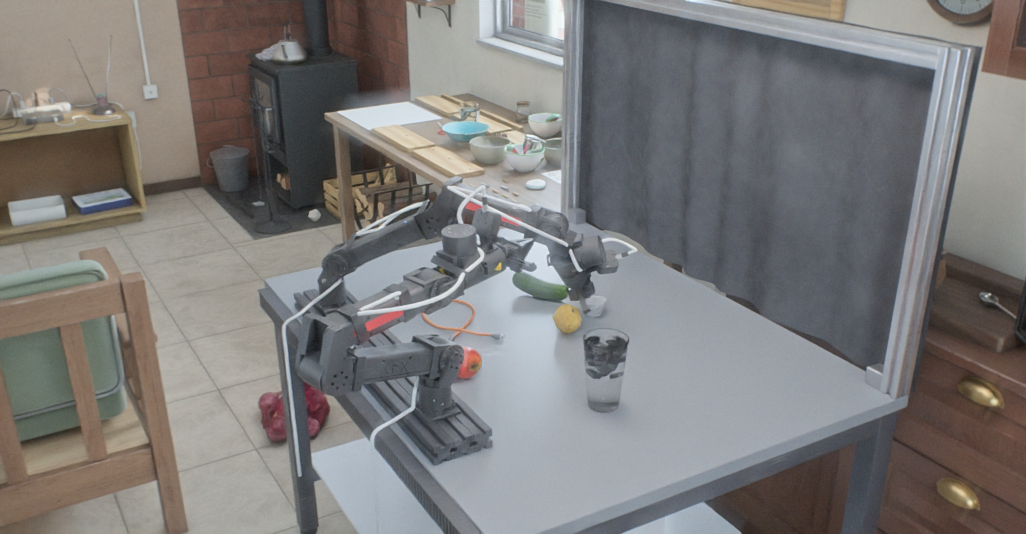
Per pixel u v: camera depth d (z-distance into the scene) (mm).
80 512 2915
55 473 2580
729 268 2367
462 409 1841
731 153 2273
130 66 5293
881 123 1885
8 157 5111
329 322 1582
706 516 2482
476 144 3547
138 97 5371
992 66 1961
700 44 2281
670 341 2167
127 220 5161
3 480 2554
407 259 2616
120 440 2721
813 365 2059
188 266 4628
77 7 5063
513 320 2272
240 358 3785
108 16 5151
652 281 2465
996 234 2345
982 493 2005
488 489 1677
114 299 2489
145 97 5365
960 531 2076
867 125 1916
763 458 1788
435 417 1803
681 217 2503
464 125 3754
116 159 5385
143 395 2606
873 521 2070
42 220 4977
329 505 2931
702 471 1718
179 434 3298
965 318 2101
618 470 1723
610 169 2724
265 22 5561
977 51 1681
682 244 2525
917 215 1793
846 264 2049
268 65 5026
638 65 2507
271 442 3246
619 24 2550
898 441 2174
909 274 1845
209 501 2957
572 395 1959
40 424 2668
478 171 3362
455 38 4517
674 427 1847
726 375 2025
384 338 2108
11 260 4722
